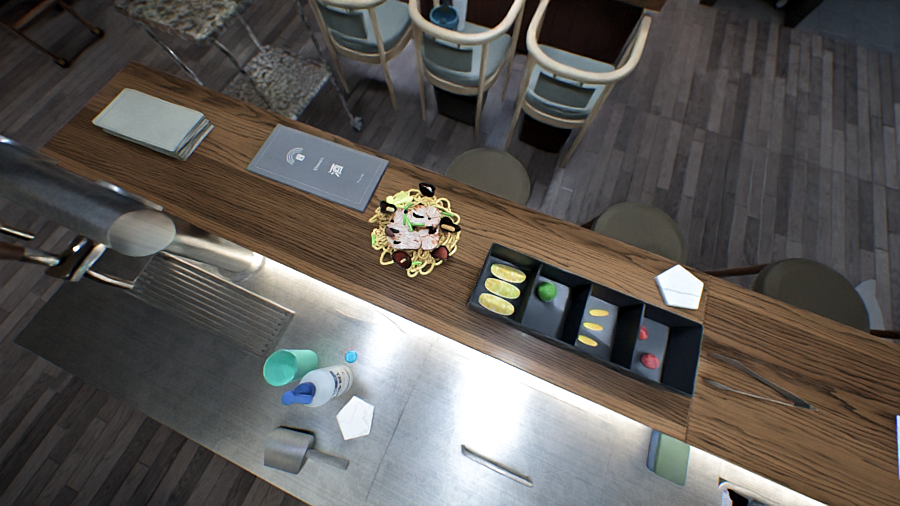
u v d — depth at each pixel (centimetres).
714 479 59.5
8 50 217.4
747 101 205.3
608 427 61.3
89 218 34.0
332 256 54.7
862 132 197.3
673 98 205.8
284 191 58.9
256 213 57.4
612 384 48.0
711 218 176.8
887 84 210.7
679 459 57.8
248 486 133.5
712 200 180.6
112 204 35.2
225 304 69.7
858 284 164.3
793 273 89.5
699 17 231.8
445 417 61.8
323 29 163.6
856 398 47.5
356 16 144.4
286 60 154.6
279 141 61.8
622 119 199.8
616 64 215.7
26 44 219.8
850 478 44.0
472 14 205.2
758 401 47.3
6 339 153.1
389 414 62.9
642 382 47.4
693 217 176.9
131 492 132.6
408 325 68.8
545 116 153.0
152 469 135.3
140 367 65.6
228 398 63.7
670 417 46.5
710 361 49.1
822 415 46.7
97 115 64.7
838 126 198.8
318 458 57.7
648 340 49.8
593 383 48.0
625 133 196.2
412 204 56.3
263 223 56.7
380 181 59.7
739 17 232.0
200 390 64.2
